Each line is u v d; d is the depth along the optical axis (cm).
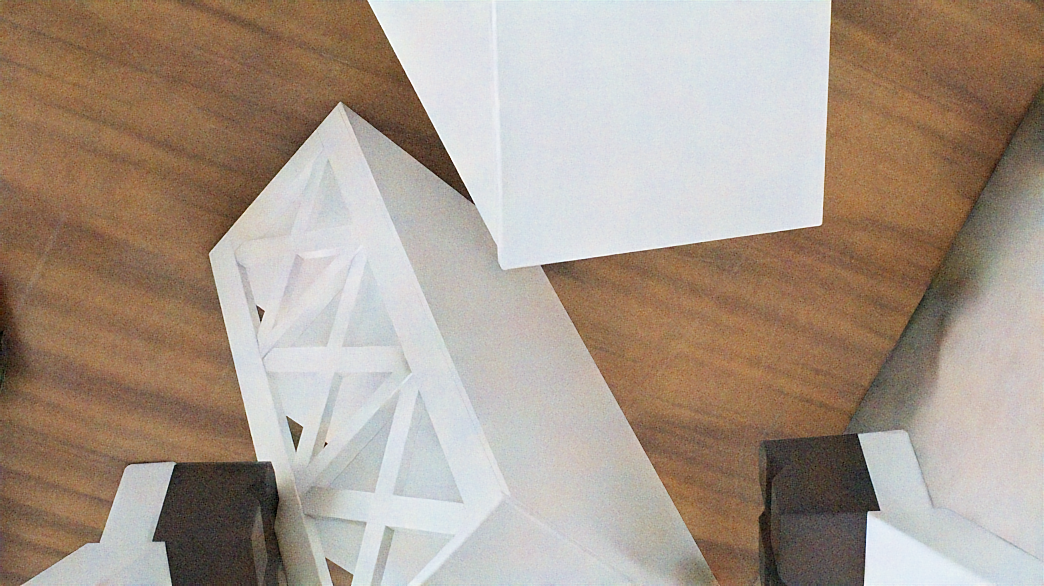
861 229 27.2
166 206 24.4
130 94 23.7
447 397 18.4
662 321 27.1
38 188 23.9
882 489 18.1
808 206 16.0
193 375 25.6
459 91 16.2
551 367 21.5
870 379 28.5
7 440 25.3
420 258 21.0
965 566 16.7
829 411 28.5
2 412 25.1
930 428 29.3
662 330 27.2
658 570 18.3
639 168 15.4
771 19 15.1
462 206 24.9
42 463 25.6
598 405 21.8
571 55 14.8
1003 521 27.1
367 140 23.7
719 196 15.7
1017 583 16.4
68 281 24.6
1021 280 28.3
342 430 19.6
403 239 21.1
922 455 29.2
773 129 15.6
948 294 29.9
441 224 23.1
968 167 27.2
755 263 27.0
